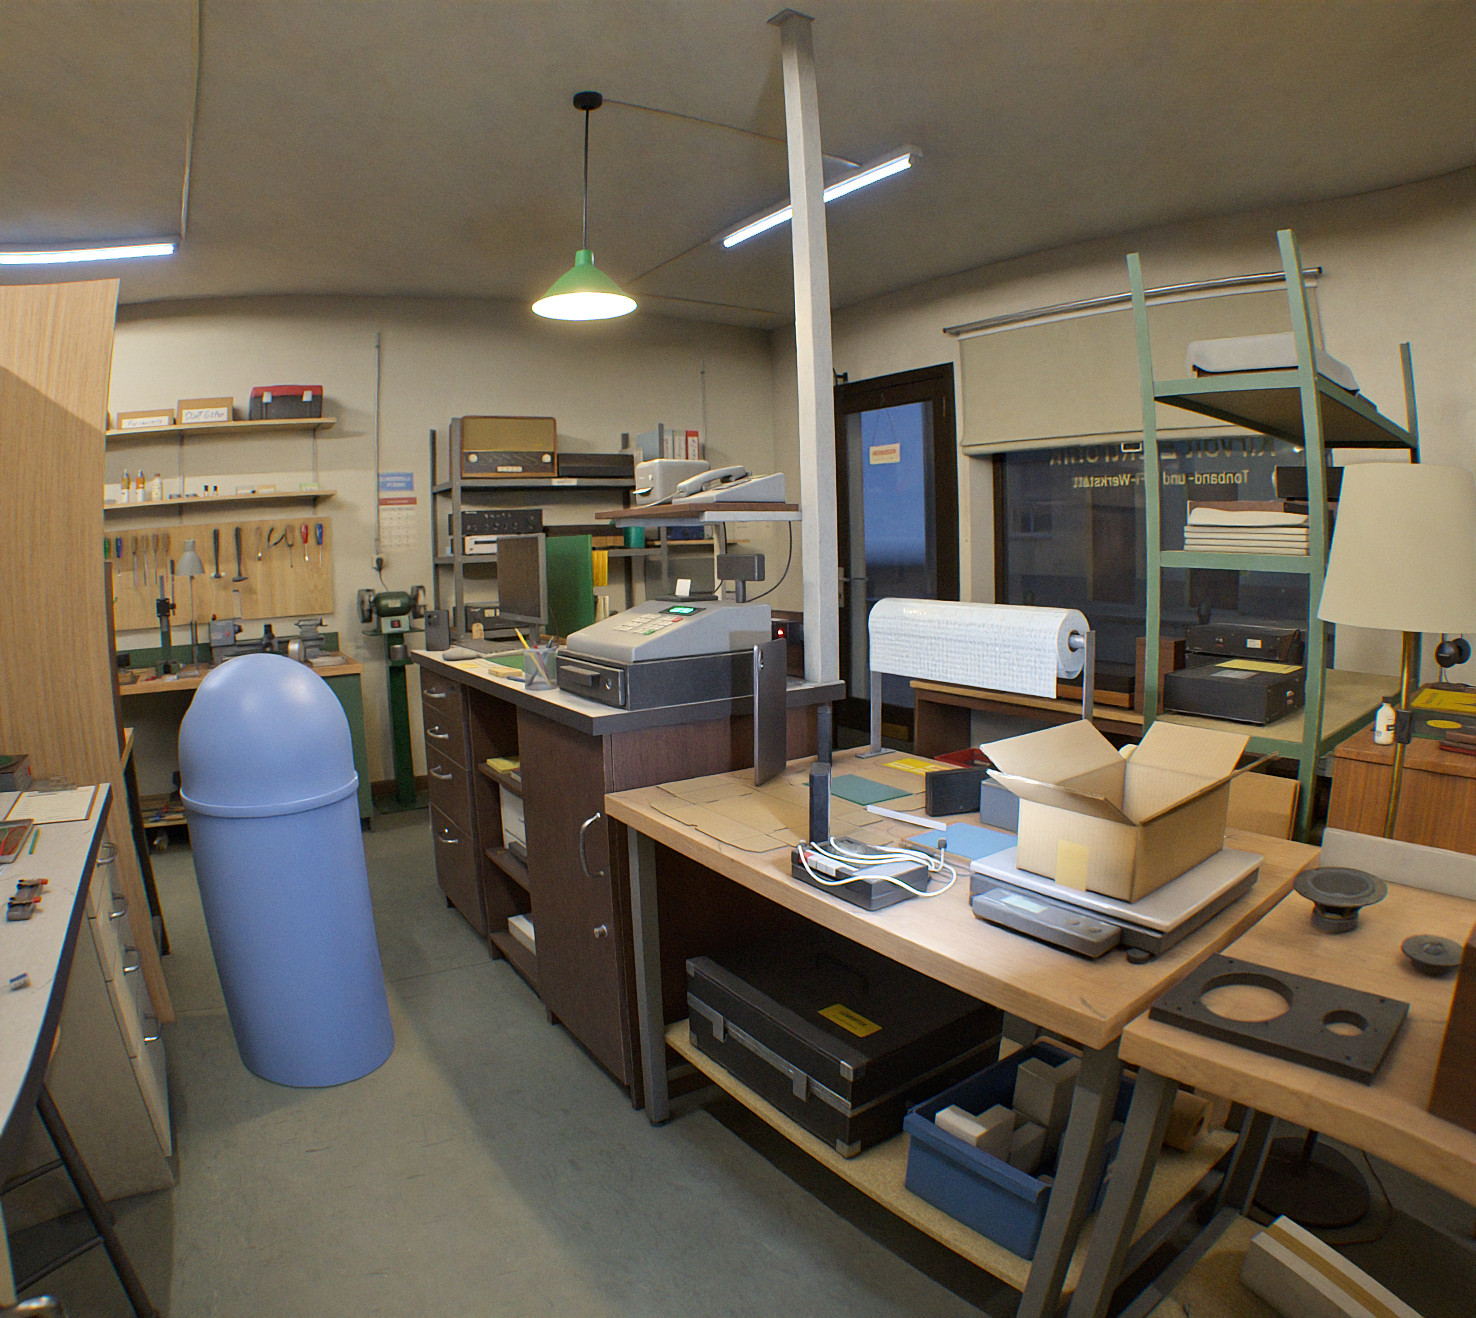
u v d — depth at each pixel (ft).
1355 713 5.834
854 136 8.993
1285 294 9.363
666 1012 6.320
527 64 7.000
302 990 6.095
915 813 5.164
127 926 5.594
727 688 6.375
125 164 7.055
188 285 11.749
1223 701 5.906
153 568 12.628
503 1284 4.170
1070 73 6.864
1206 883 3.303
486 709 8.684
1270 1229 3.232
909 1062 4.615
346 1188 4.913
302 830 6.101
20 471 5.761
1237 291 9.981
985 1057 5.012
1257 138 7.342
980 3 5.812
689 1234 4.770
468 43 6.414
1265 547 5.443
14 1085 1.963
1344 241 8.437
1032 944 3.319
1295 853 3.883
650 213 11.554
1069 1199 2.882
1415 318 7.840
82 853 4.114
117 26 4.914
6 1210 3.909
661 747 6.137
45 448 5.882
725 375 18.448
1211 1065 2.274
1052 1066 4.482
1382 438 7.020
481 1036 7.299
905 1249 4.490
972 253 13.210
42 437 5.851
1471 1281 3.503
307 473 14.064
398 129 8.019
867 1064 4.429
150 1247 3.916
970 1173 3.718
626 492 17.419
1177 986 2.705
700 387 18.144
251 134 7.279
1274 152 7.574
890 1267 4.331
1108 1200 2.716
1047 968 3.097
